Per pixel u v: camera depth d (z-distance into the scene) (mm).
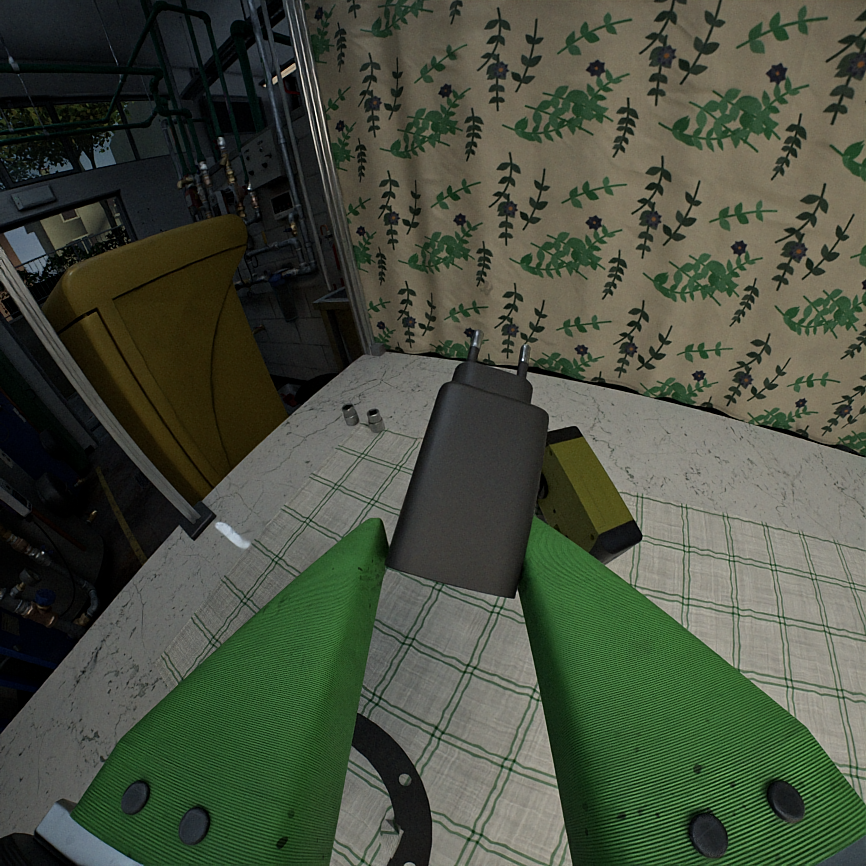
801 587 223
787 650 183
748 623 221
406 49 302
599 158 330
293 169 1106
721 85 183
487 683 249
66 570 770
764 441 407
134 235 2097
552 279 514
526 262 517
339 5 261
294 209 1186
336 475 488
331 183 508
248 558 382
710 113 211
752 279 322
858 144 131
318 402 661
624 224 385
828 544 243
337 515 428
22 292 156
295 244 1330
